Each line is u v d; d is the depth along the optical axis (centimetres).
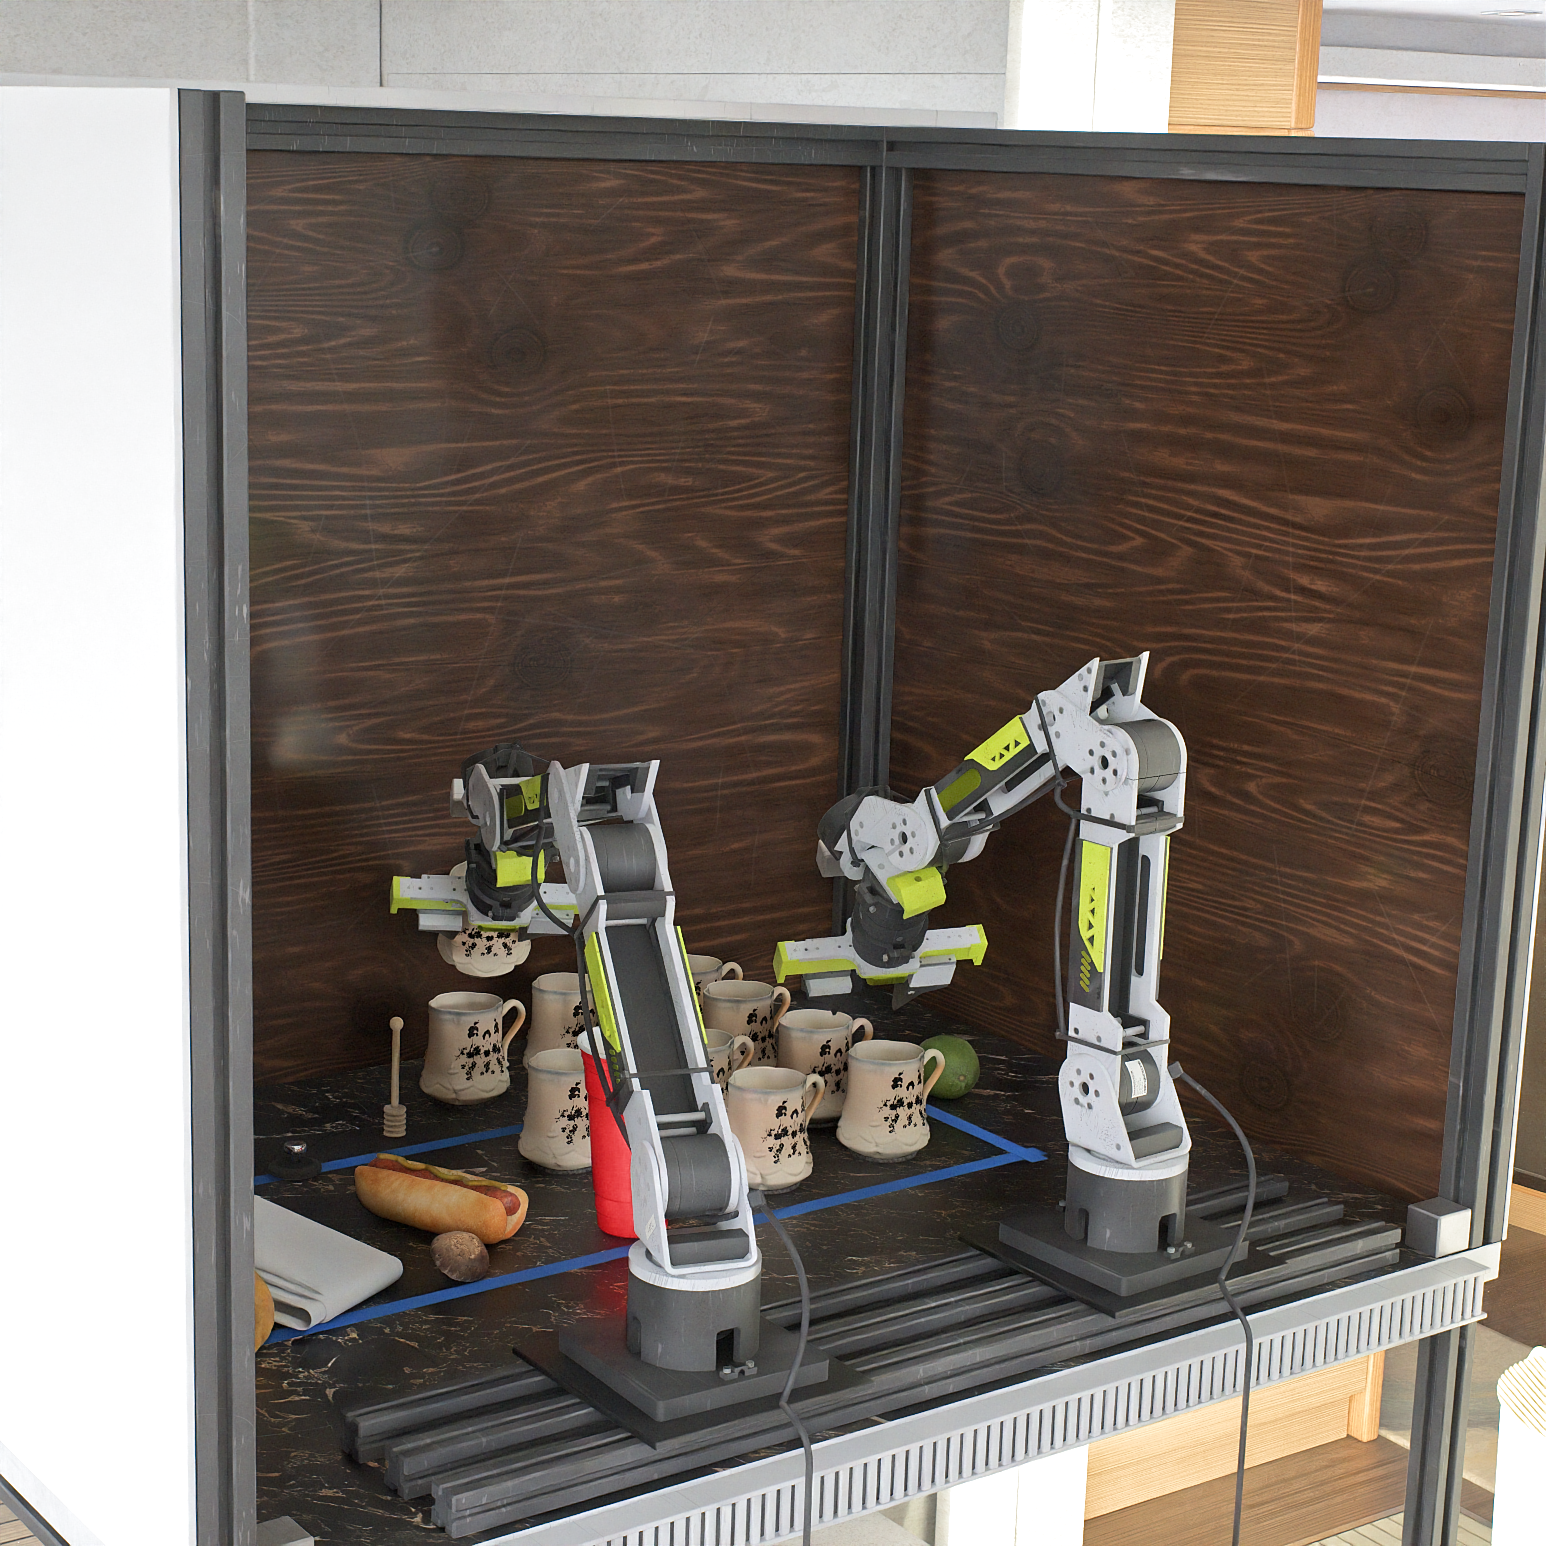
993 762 229.0
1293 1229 238.3
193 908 164.3
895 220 292.0
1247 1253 227.5
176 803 162.6
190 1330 169.6
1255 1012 263.9
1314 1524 367.9
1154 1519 367.9
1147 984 226.6
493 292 269.8
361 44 440.9
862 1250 236.3
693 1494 193.5
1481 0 525.5
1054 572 280.1
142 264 158.8
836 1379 202.8
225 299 158.2
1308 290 249.6
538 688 281.3
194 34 427.1
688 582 289.4
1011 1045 291.5
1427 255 238.5
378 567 268.2
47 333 170.7
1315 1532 365.8
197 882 164.1
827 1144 261.0
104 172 161.7
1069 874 282.9
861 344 294.7
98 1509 183.6
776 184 286.3
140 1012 169.8
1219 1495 375.0
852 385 296.5
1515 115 635.8
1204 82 332.4
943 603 294.4
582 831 214.7
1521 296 226.2
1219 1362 220.0
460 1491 185.7
